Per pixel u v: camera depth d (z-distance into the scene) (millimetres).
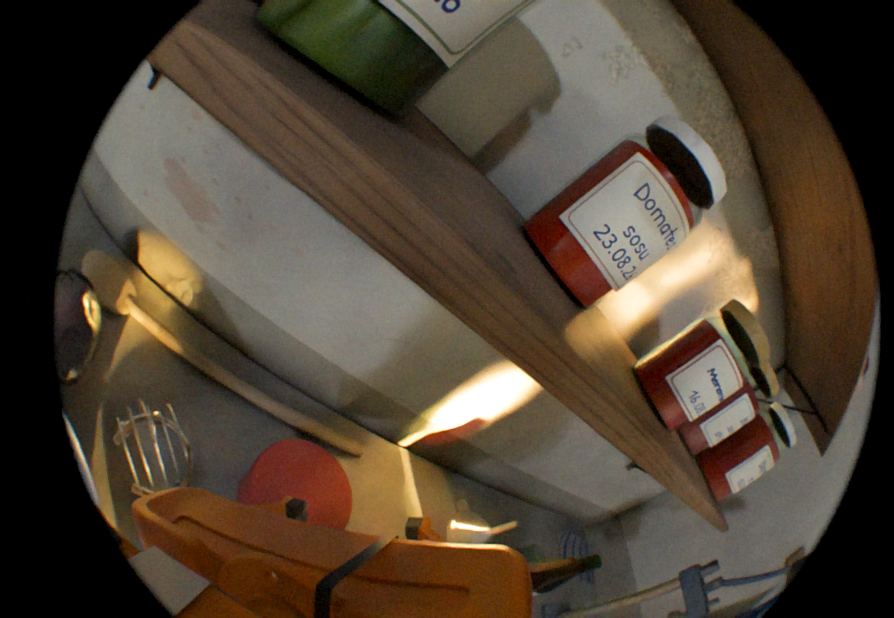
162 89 193
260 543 105
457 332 427
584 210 185
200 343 384
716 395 216
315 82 85
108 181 238
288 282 373
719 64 197
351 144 76
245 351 443
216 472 307
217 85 59
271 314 402
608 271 192
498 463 642
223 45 51
